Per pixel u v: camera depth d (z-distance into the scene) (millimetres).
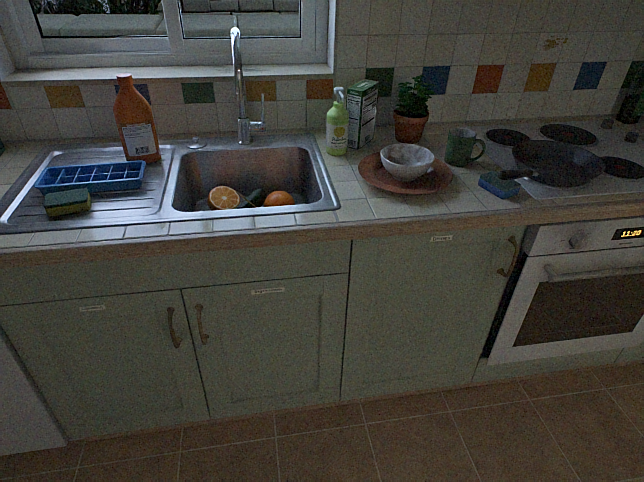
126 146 1255
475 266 1271
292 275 1171
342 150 1363
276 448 1540
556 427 1628
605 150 1433
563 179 1176
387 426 1614
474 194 1196
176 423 1471
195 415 1462
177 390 1383
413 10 1368
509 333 1418
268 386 1439
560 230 1182
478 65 1509
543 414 1670
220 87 1406
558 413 1675
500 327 1398
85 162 1304
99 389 1308
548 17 1452
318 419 1631
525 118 1659
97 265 1048
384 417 1643
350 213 1103
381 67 1457
